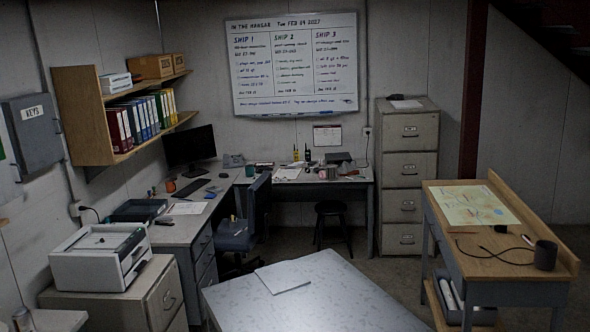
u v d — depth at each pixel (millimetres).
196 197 3417
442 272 2959
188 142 3884
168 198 3434
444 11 3643
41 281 2373
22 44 2267
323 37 3809
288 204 4395
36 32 2373
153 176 3788
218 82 4070
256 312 1914
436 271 2963
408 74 3845
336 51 3835
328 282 2101
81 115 2544
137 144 2978
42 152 2269
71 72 2465
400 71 3845
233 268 3521
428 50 3760
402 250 3707
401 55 3800
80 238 2494
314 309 1909
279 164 4095
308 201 4304
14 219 2190
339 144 4122
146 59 3319
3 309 1821
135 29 3510
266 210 3350
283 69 3942
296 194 4294
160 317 2424
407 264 3651
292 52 3883
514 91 3785
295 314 1884
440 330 2541
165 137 3717
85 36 2828
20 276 2220
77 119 2556
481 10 2569
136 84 3113
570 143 3870
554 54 3618
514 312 2974
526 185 4044
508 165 4004
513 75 3743
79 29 2764
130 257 2378
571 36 3557
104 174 3023
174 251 2739
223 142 4260
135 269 2411
